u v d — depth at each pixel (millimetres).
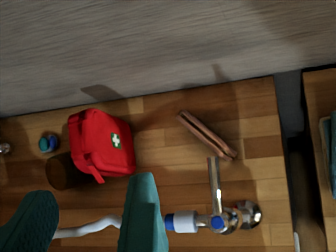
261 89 630
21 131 807
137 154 688
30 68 558
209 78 637
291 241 554
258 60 565
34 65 547
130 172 657
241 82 647
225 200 607
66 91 674
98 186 702
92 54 518
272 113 613
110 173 622
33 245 154
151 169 670
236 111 637
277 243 561
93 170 559
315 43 511
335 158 468
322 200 535
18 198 766
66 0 380
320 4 407
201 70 598
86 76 603
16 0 375
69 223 705
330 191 533
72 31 448
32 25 428
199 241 606
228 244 588
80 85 645
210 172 406
